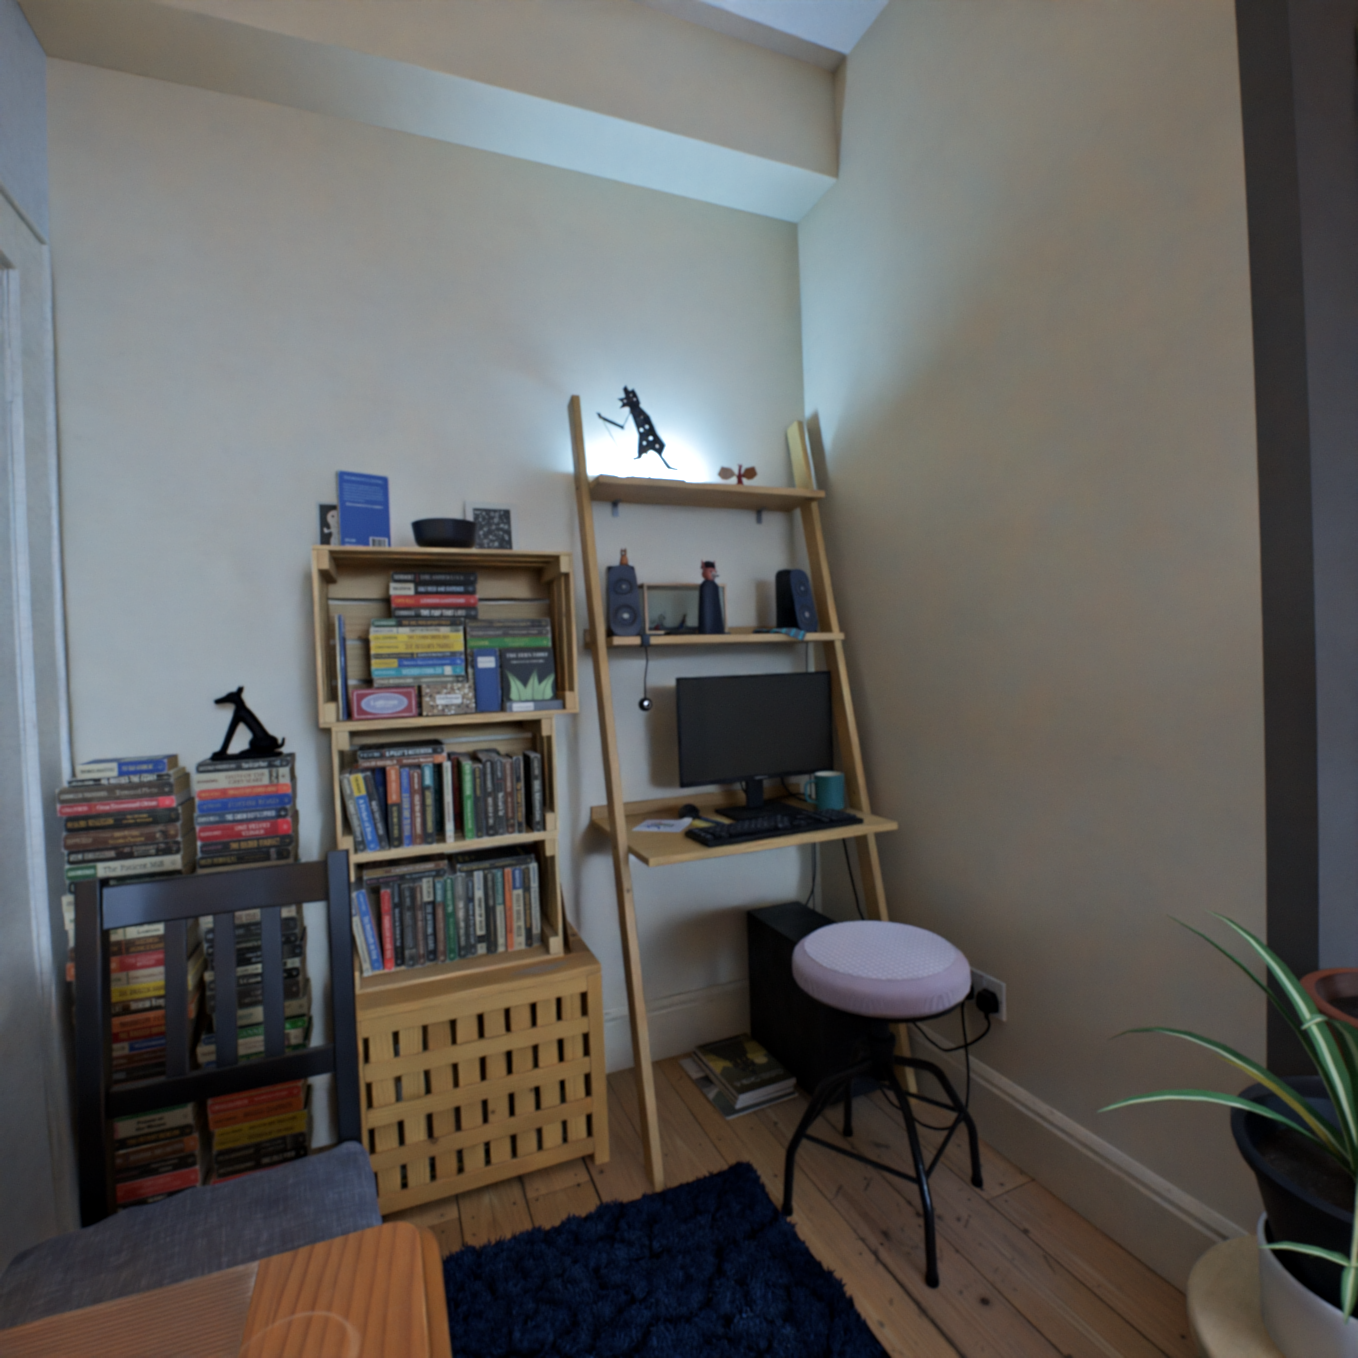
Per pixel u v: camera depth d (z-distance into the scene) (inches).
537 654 67.12
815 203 82.85
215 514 63.24
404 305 69.32
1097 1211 52.95
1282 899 41.69
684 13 70.66
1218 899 45.09
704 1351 43.31
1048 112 53.82
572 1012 62.07
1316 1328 24.08
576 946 66.85
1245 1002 43.74
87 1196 33.41
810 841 65.87
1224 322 43.27
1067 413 53.79
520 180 73.62
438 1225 56.03
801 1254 51.35
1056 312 54.21
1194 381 45.12
